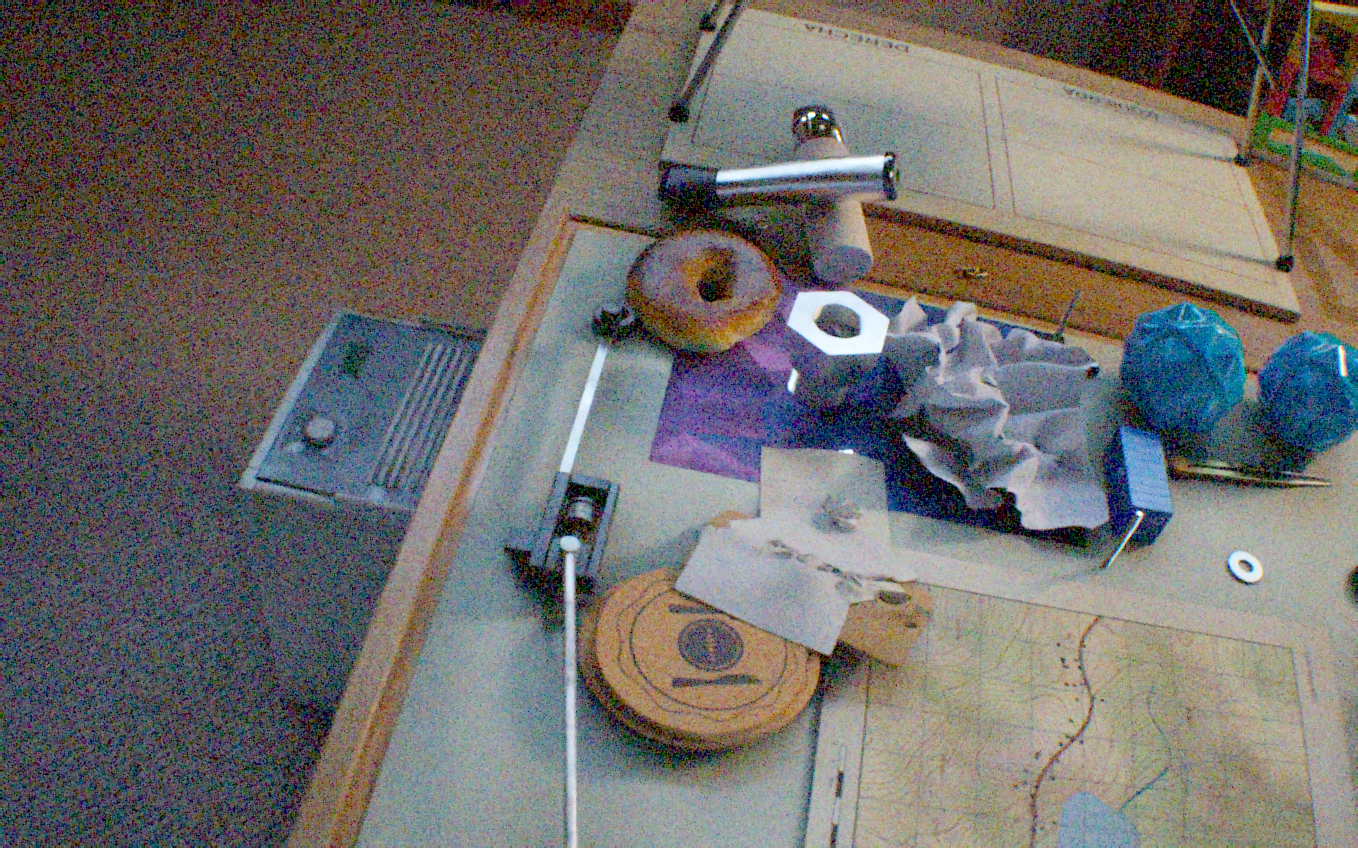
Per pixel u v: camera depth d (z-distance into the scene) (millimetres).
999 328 817
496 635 592
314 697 1476
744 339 771
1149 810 558
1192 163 1020
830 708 583
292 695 1484
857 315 715
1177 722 598
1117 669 620
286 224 2202
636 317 772
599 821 528
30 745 1392
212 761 1433
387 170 2361
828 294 723
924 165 932
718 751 562
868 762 564
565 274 793
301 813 494
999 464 696
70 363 1879
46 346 1898
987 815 549
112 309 1982
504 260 2204
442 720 553
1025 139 991
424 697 561
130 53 2601
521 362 732
